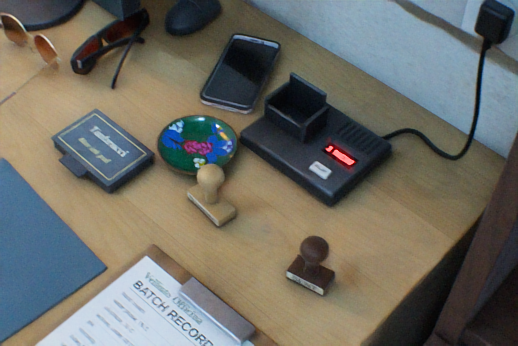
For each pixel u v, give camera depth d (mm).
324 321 761
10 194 856
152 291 773
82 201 856
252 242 824
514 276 658
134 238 823
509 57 848
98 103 964
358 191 877
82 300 769
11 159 896
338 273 800
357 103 976
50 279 781
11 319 746
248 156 909
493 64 872
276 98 910
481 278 564
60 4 1083
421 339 1108
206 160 895
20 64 1013
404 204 865
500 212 510
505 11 742
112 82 976
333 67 1023
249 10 1104
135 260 799
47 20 1061
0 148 908
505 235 519
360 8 980
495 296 644
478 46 873
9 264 791
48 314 756
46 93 975
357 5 980
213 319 743
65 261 797
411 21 928
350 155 884
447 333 639
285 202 863
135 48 1039
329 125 917
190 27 1049
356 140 900
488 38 766
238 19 1089
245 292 781
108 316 752
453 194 877
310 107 907
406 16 929
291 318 762
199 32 1066
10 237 815
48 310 759
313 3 1039
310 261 744
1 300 761
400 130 933
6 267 788
